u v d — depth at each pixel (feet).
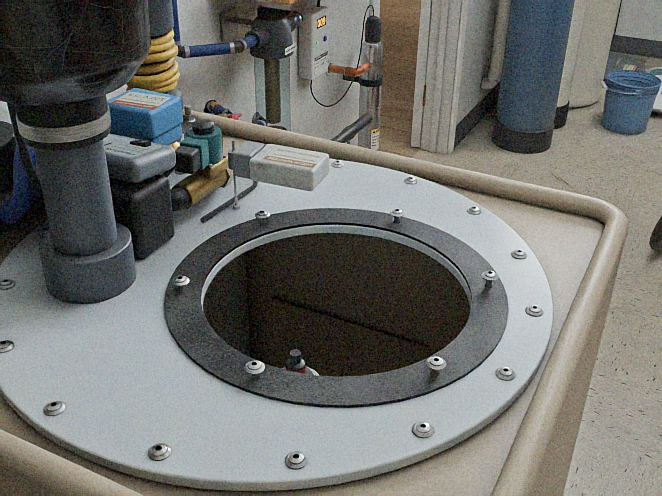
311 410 2.011
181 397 2.046
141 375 2.119
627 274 8.546
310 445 1.905
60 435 1.922
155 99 2.897
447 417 1.996
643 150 11.448
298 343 4.121
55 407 1.986
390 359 3.871
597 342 2.943
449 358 2.185
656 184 10.481
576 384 2.387
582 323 2.317
